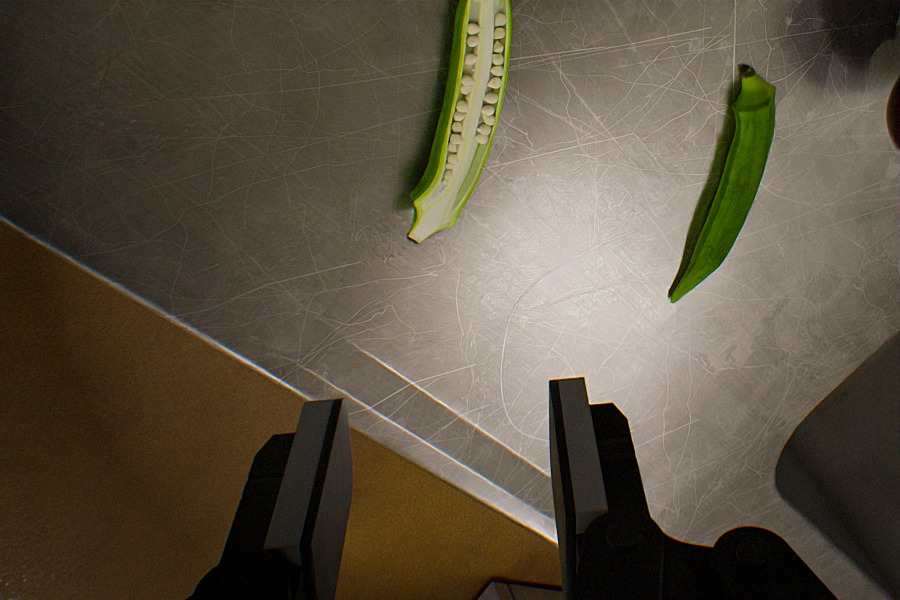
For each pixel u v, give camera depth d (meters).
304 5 0.314
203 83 0.310
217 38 0.305
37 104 0.288
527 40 0.362
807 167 0.474
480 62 0.343
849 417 0.973
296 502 0.143
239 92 0.317
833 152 0.478
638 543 0.135
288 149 0.335
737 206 0.443
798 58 0.436
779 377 0.546
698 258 0.454
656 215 0.438
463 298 0.405
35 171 0.293
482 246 0.397
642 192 0.427
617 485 0.153
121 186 0.312
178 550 1.534
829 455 0.952
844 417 0.976
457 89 0.343
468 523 1.849
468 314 0.410
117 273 0.318
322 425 0.160
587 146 0.399
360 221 0.362
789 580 0.130
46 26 0.280
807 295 0.523
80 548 1.442
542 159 0.391
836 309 0.543
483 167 0.366
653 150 0.419
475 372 0.428
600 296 0.444
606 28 0.377
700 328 0.491
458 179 0.361
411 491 1.732
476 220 0.389
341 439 0.164
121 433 1.385
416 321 0.398
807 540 0.652
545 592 2.033
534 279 0.419
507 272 0.410
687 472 0.545
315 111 0.333
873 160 0.497
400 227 0.372
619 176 0.416
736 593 0.127
